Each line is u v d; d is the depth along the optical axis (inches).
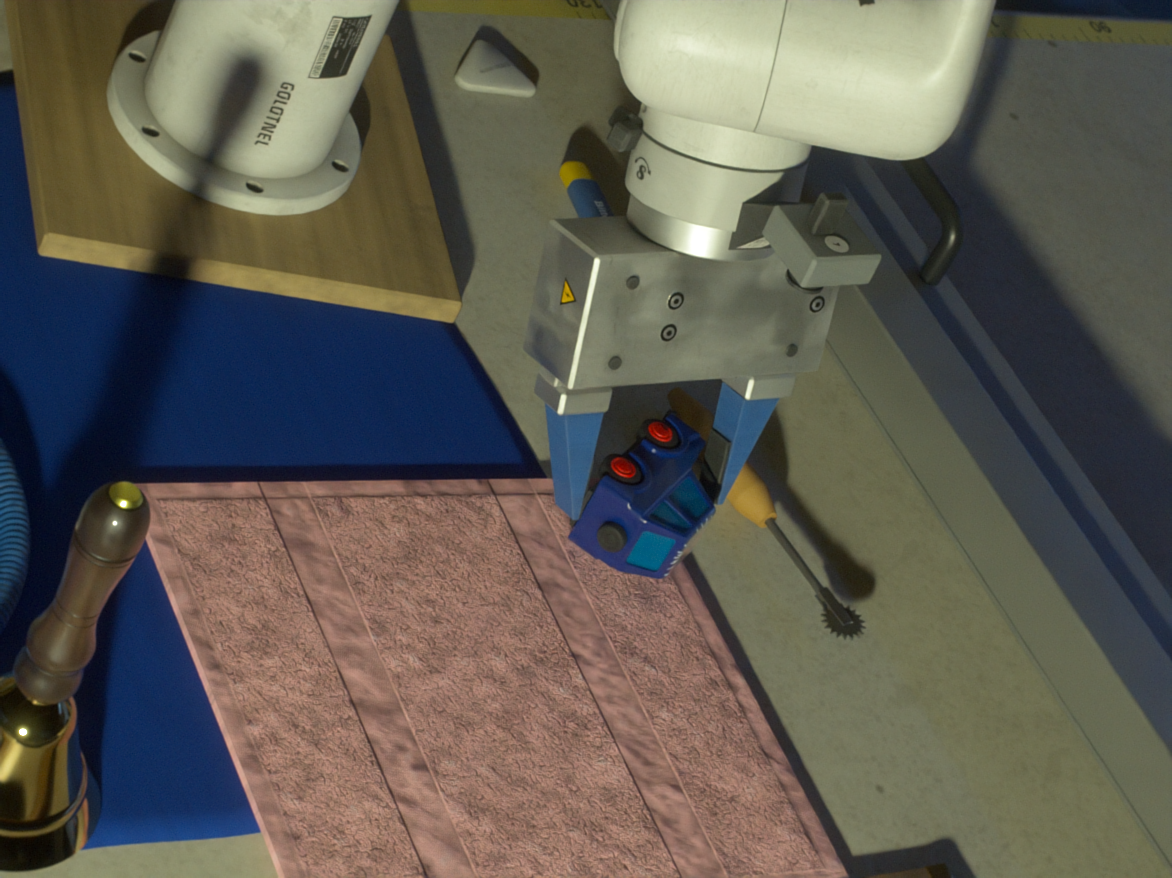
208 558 50.29
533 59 65.20
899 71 46.66
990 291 65.98
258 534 51.17
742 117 47.44
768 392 54.52
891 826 52.66
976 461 58.53
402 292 56.74
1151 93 75.32
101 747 46.71
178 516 50.71
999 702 56.22
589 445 52.99
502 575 52.90
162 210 55.60
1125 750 55.45
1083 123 72.87
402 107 60.95
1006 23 74.84
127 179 55.83
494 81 63.64
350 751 48.51
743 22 46.55
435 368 56.44
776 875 50.39
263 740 47.92
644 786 50.63
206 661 48.63
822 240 49.36
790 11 46.61
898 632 56.48
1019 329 65.38
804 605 55.94
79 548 41.72
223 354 54.32
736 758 52.01
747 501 56.60
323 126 56.65
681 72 46.85
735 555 56.15
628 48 46.98
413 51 63.58
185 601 49.38
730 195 50.74
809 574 55.88
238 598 49.92
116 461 51.29
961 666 56.52
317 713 48.80
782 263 52.79
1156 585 58.44
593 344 51.35
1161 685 55.89
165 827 46.10
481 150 62.04
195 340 54.28
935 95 46.76
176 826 46.20
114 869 45.18
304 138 56.54
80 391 52.15
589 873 48.72
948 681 56.06
